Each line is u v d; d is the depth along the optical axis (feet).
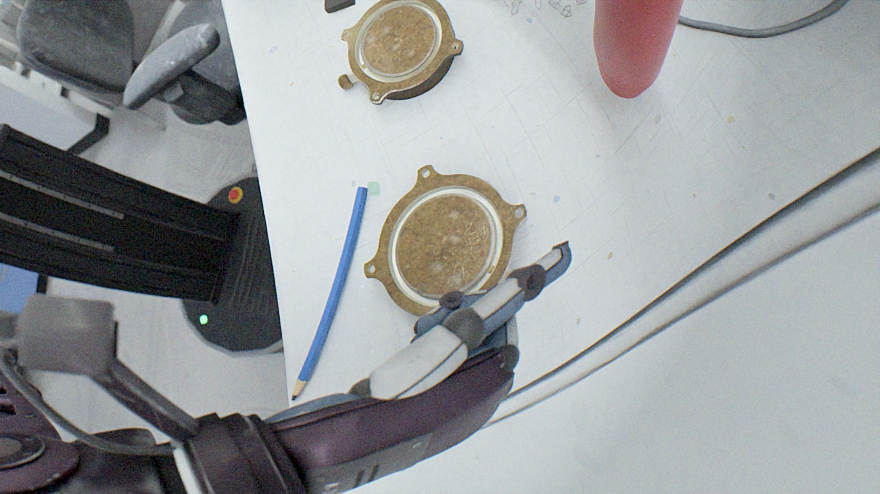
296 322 0.652
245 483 0.167
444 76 0.671
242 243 3.033
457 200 0.498
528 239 0.378
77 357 0.248
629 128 0.257
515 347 0.174
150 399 0.254
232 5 1.462
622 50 0.204
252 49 1.241
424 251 0.499
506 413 0.178
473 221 0.454
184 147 5.635
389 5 0.821
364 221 0.671
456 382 0.184
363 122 0.793
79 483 0.174
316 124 0.898
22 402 0.425
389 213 0.592
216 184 4.737
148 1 5.933
